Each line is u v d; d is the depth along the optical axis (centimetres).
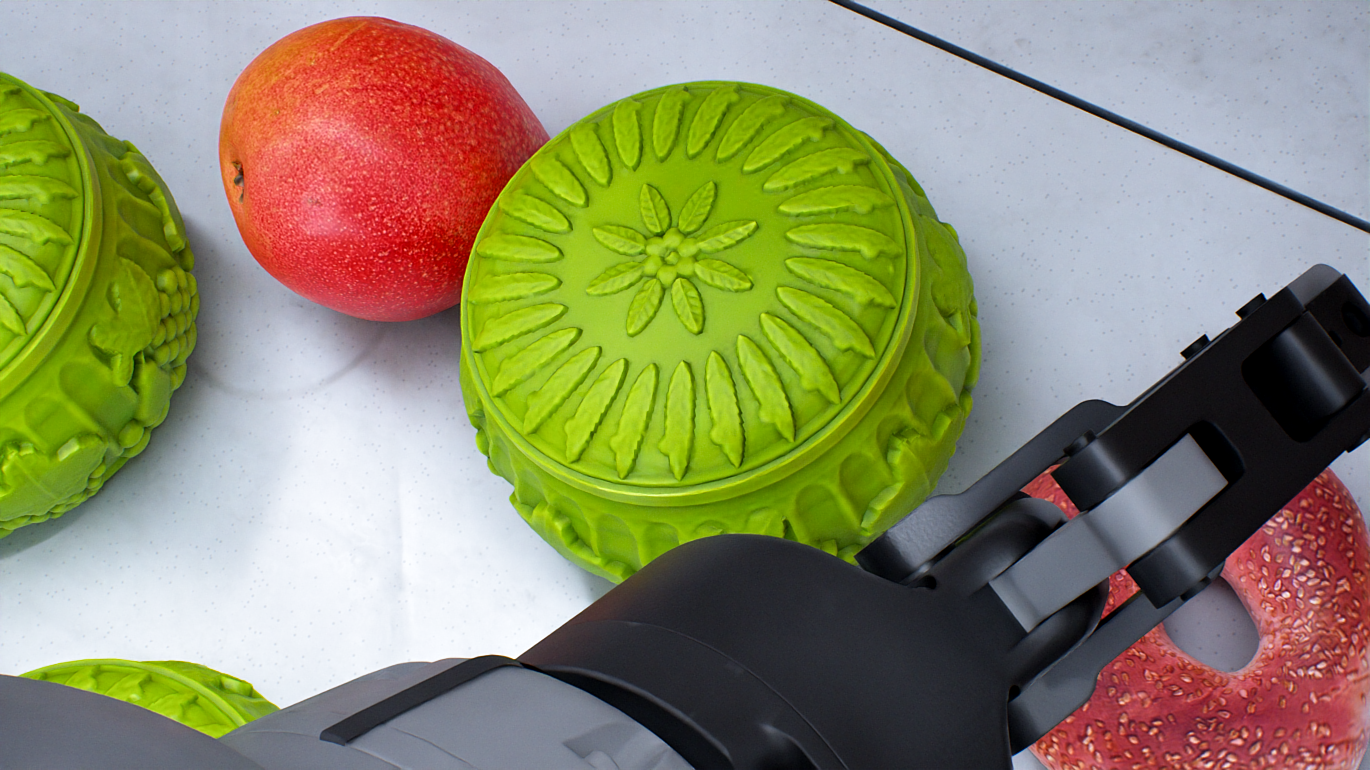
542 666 38.4
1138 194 66.7
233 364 71.0
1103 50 68.6
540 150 63.5
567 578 66.1
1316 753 58.1
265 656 67.2
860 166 60.8
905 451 60.4
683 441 58.6
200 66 75.3
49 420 66.2
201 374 71.1
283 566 68.2
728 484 58.8
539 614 65.9
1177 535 38.6
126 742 28.3
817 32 70.9
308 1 75.3
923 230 61.6
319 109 64.6
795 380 58.6
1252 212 65.8
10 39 77.3
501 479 67.7
